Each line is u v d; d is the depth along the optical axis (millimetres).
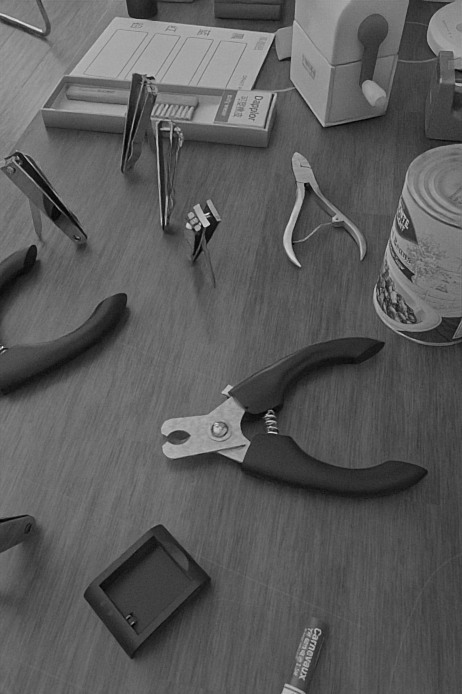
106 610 270
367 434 339
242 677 268
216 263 424
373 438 338
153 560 293
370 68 472
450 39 570
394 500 315
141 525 311
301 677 258
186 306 400
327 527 308
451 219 302
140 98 447
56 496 321
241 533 307
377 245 431
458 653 271
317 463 314
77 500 320
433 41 582
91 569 298
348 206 457
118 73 573
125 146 471
